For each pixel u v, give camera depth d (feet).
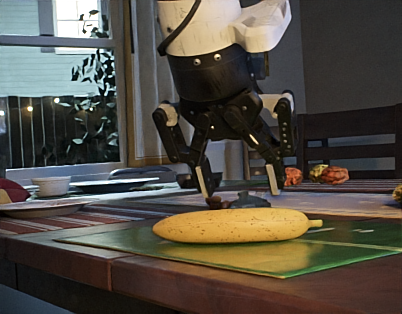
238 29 1.929
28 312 10.245
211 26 1.938
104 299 2.746
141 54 11.231
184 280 1.789
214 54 1.973
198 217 2.306
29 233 3.088
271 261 1.878
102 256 2.220
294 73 13.365
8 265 3.730
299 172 3.788
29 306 10.257
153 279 1.922
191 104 2.161
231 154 12.442
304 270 1.712
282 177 2.227
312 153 8.105
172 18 1.943
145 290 1.964
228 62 1.997
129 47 10.895
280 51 13.191
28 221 3.663
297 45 13.440
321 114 8.068
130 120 10.906
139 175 10.408
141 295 1.985
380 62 11.883
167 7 1.938
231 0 1.966
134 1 10.855
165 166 11.664
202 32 1.940
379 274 1.629
